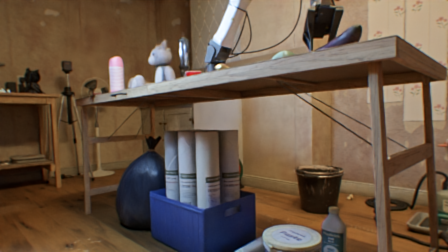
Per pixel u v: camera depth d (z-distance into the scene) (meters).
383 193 0.579
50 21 3.088
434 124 1.798
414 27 1.837
